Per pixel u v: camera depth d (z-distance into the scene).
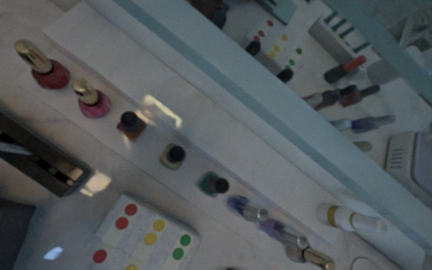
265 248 0.290
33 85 0.240
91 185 0.264
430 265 0.266
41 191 0.245
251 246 0.315
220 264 0.294
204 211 0.274
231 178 0.296
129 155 0.258
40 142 0.227
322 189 0.301
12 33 0.270
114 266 0.253
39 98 0.239
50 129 0.262
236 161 0.266
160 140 0.275
